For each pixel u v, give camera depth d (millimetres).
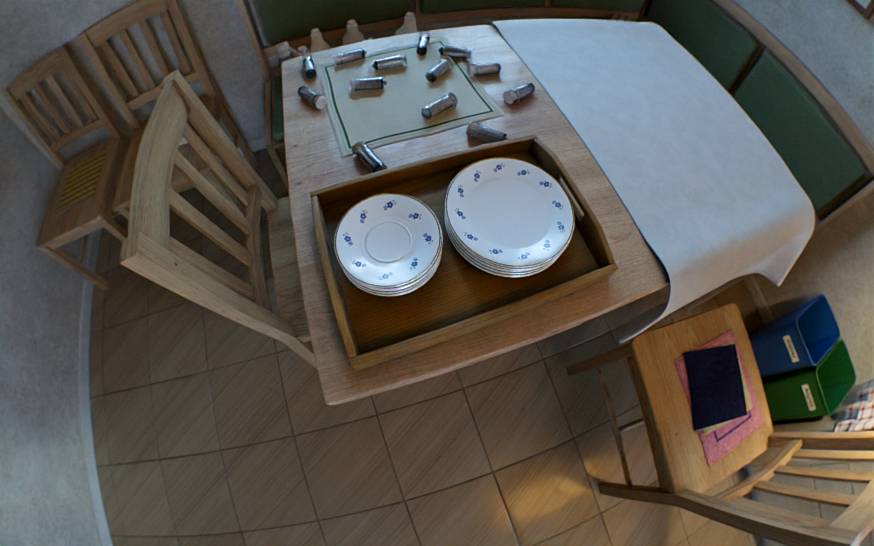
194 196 1450
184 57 955
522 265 461
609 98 720
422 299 492
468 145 629
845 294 847
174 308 1213
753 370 749
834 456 417
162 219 415
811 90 765
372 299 489
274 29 1027
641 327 627
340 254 457
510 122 662
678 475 641
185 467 957
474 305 491
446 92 693
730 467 639
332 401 435
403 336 468
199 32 956
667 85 777
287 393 1117
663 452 672
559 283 511
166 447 978
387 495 994
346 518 949
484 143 633
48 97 775
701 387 725
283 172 1169
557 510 982
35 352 775
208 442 1011
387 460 1044
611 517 965
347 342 426
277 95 1092
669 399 722
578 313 501
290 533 907
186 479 938
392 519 959
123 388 1047
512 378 1179
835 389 848
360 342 462
